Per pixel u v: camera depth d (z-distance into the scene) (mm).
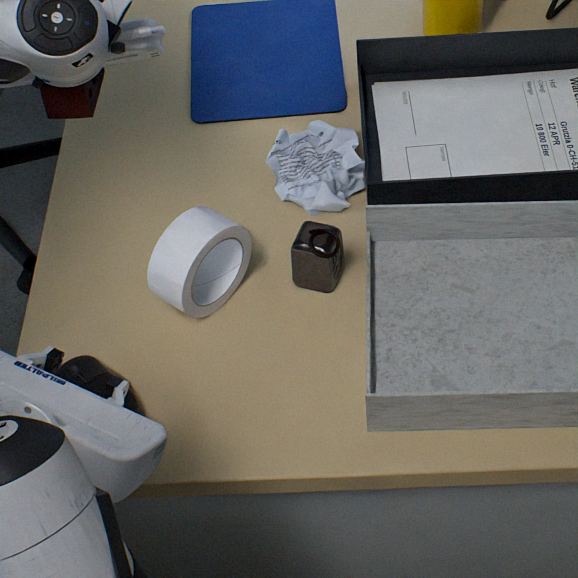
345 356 1376
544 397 1274
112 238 1497
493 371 1355
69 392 1111
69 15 1209
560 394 1271
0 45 1215
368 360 1344
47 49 1203
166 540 1385
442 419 1297
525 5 1788
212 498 1331
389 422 1298
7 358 1125
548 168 1559
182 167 1576
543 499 1355
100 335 1399
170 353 1381
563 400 1278
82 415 1091
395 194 1484
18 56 1225
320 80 1678
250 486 1282
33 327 1408
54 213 1526
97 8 1228
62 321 1413
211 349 1384
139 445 1072
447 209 1448
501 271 1450
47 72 1262
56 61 1216
